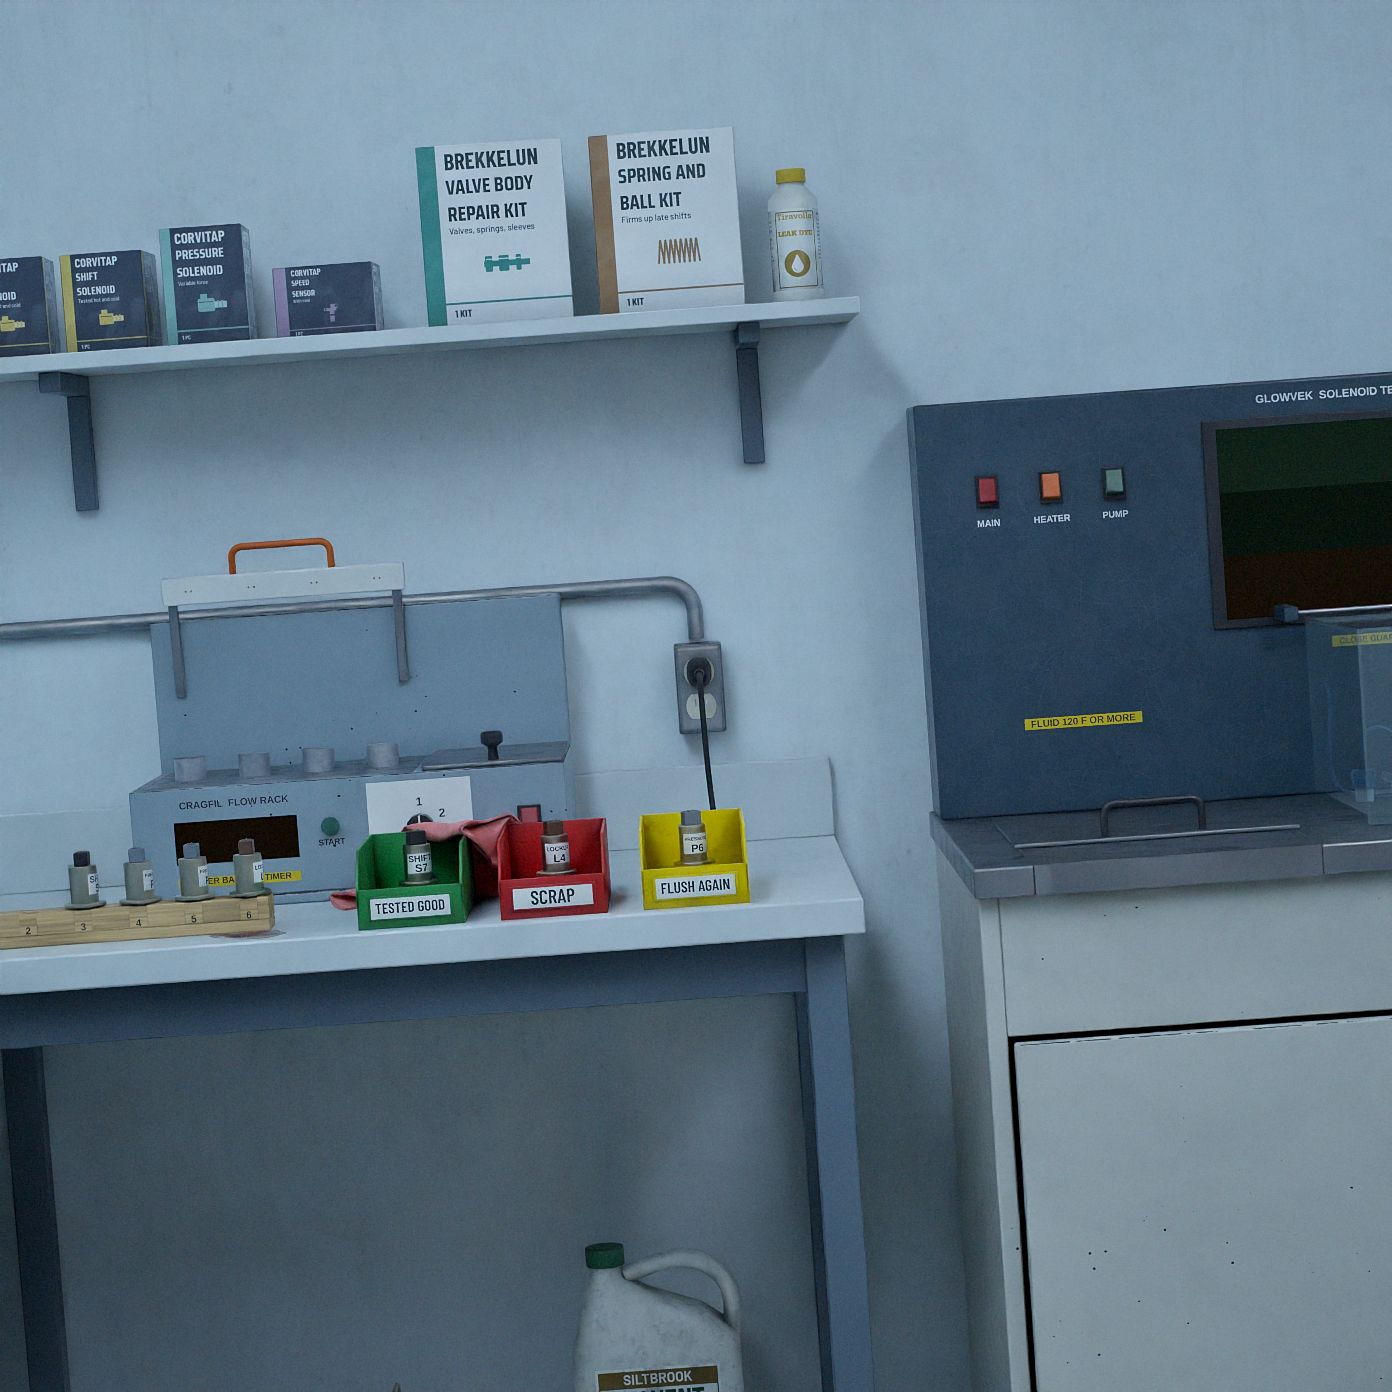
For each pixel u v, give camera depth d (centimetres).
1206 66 401.9
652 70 401.5
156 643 396.5
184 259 386.6
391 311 402.9
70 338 388.2
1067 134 402.2
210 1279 409.6
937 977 408.0
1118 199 402.7
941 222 402.7
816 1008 349.3
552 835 358.7
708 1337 386.4
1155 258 403.1
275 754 397.3
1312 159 402.6
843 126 402.0
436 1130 408.7
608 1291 388.4
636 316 380.9
